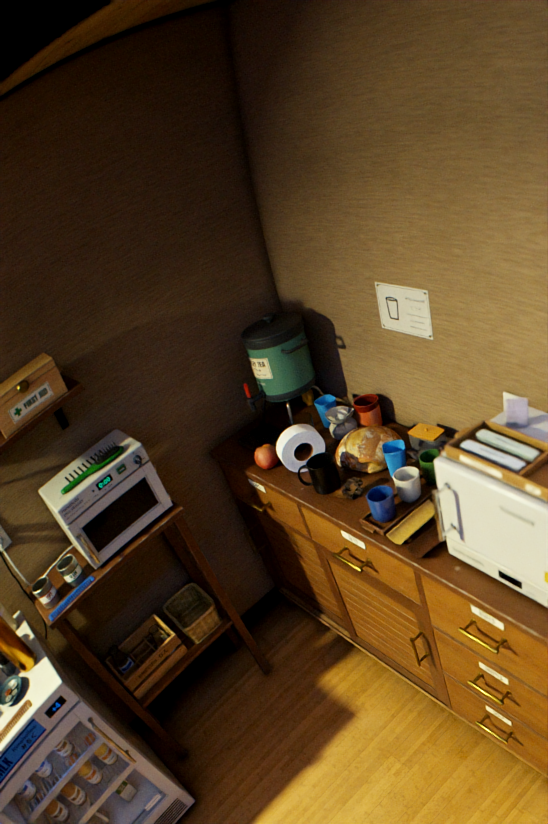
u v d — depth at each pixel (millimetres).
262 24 666
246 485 1781
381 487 1467
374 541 1480
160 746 2106
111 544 1402
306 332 1676
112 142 762
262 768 2067
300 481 1569
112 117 690
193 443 1693
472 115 815
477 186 967
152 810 1758
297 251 1388
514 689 1630
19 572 1283
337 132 967
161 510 1495
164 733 1931
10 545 1286
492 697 1650
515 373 1355
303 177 1135
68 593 1372
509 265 1105
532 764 1963
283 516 1770
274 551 2164
